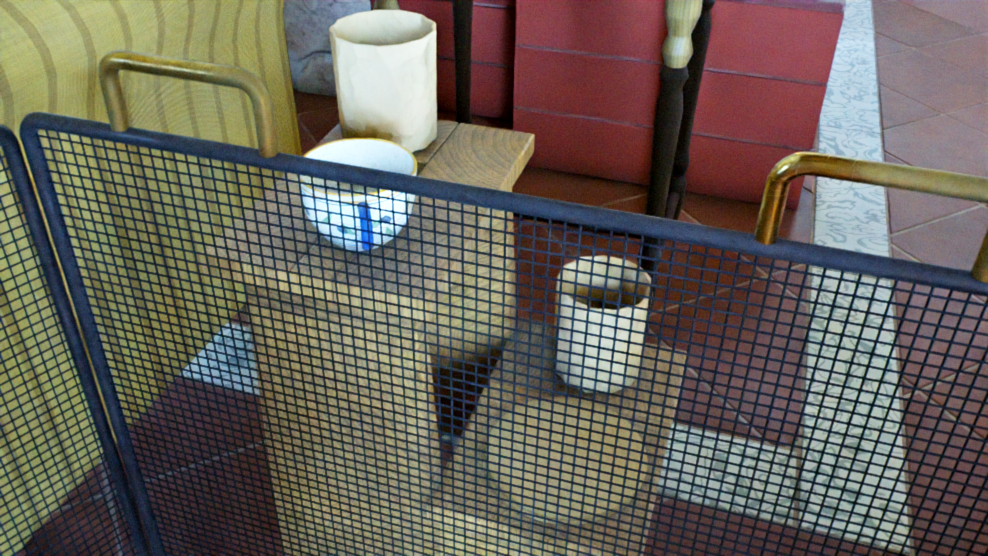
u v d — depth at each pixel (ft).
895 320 4.414
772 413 3.863
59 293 1.867
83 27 2.337
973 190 1.178
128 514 2.258
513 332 3.144
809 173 1.237
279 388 2.506
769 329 4.336
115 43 2.449
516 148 2.719
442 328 3.215
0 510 2.435
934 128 6.162
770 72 4.848
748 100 4.970
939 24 7.861
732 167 5.215
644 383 2.935
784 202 1.278
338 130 2.804
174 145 1.565
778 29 4.713
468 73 4.854
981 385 4.022
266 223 1.614
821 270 4.750
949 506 3.456
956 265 4.805
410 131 2.616
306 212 2.195
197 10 2.772
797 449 3.699
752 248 1.325
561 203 1.400
